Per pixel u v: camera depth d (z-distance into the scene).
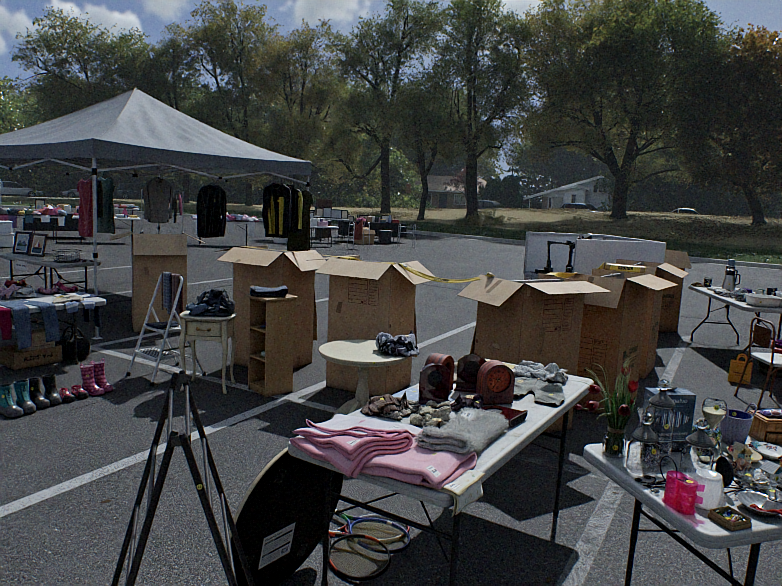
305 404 5.170
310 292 6.289
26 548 2.898
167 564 2.856
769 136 30.249
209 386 5.506
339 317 5.534
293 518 2.714
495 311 4.728
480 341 4.899
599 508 3.606
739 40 31.634
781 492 2.145
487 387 3.072
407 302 5.627
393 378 5.524
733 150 31.714
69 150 6.877
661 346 8.005
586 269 7.679
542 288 4.344
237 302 6.143
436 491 2.142
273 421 4.749
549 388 3.300
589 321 5.253
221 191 8.460
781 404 5.739
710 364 7.165
